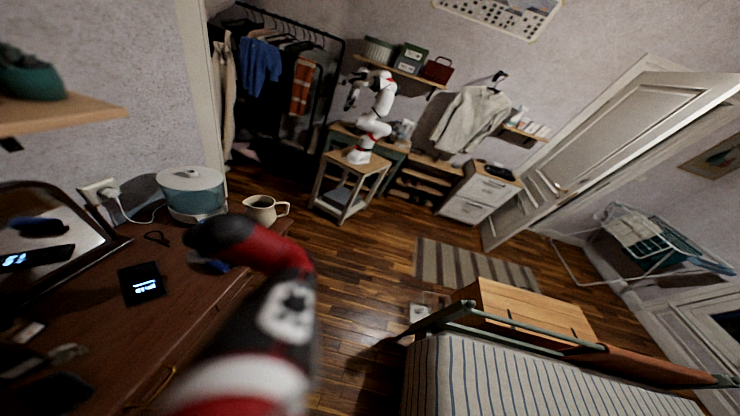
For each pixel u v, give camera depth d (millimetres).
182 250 746
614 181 2505
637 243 2450
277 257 395
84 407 443
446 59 1849
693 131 2051
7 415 411
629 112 1733
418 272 1997
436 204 2783
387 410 1187
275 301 239
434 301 1810
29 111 367
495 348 1096
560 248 3076
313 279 336
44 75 375
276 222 958
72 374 454
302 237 1939
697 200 2417
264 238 391
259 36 1720
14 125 337
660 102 1544
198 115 863
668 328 2146
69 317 539
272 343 182
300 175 2436
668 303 2214
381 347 1423
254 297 252
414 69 1833
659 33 1651
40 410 408
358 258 1933
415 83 2146
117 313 570
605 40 1724
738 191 2181
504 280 2237
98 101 446
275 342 184
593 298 2425
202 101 848
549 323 1446
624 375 1271
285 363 174
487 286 1546
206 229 348
